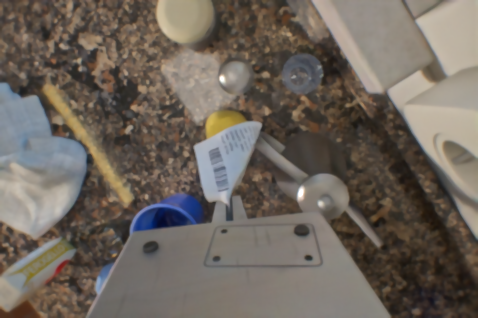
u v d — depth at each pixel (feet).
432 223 1.239
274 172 1.222
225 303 0.287
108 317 0.286
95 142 1.385
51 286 1.588
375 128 1.172
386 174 1.226
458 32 0.522
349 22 0.634
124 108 1.332
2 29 1.340
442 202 1.059
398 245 1.277
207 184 0.678
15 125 1.356
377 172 1.230
